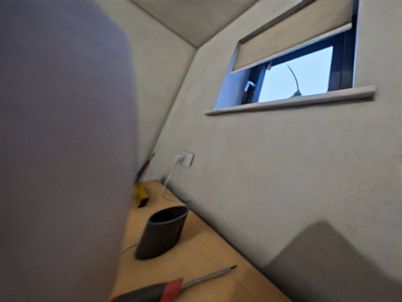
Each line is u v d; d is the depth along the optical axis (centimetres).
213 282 22.3
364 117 25.4
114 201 5.1
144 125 93.2
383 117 23.7
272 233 28.1
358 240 20.4
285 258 25.2
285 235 26.5
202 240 31.1
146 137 94.6
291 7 53.3
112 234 6.0
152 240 25.5
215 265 25.3
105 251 5.7
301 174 28.7
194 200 47.9
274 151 34.8
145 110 93.1
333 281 20.4
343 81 46.6
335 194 24.0
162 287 19.2
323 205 24.5
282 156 32.9
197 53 116.8
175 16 90.7
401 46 25.8
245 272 24.6
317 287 21.3
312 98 30.1
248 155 39.8
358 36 31.8
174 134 82.5
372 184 21.6
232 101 73.3
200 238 31.7
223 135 51.0
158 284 19.6
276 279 24.9
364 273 18.9
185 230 33.8
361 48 30.4
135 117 5.9
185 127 75.9
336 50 53.9
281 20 59.2
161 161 80.0
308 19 47.3
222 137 50.9
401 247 17.8
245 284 22.5
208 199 43.7
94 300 6.4
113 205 5.1
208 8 82.6
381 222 19.6
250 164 38.2
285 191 29.5
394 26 27.8
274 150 34.9
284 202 28.9
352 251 20.3
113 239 6.5
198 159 55.8
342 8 39.9
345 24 37.4
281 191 30.1
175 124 87.7
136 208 41.0
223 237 35.1
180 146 71.1
